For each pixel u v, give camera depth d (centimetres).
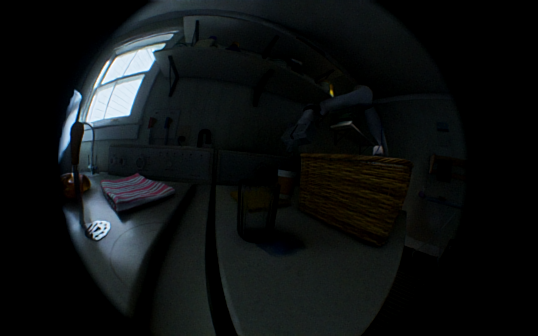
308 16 35.3
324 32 51.1
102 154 23.9
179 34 28.6
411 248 50.3
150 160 36.7
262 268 11.4
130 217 9.5
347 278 8.0
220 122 59.4
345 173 20.0
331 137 96.8
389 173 12.2
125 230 6.6
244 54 35.2
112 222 5.7
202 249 12.8
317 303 5.6
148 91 35.1
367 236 14.3
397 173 10.7
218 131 59.8
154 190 21.0
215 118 58.0
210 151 49.5
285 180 34.7
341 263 11.1
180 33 28.5
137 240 6.7
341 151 105.9
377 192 13.9
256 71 47.6
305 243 17.2
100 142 21.3
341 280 8.0
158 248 8.4
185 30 23.7
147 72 30.8
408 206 82.7
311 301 6.0
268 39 44.7
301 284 8.7
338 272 9.5
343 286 7.0
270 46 51.3
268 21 49.7
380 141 44.9
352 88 114.5
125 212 9.7
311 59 58.4
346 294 5.6
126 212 9.9
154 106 40.8
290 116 76.6
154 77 34.2
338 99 43.8
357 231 16.5
